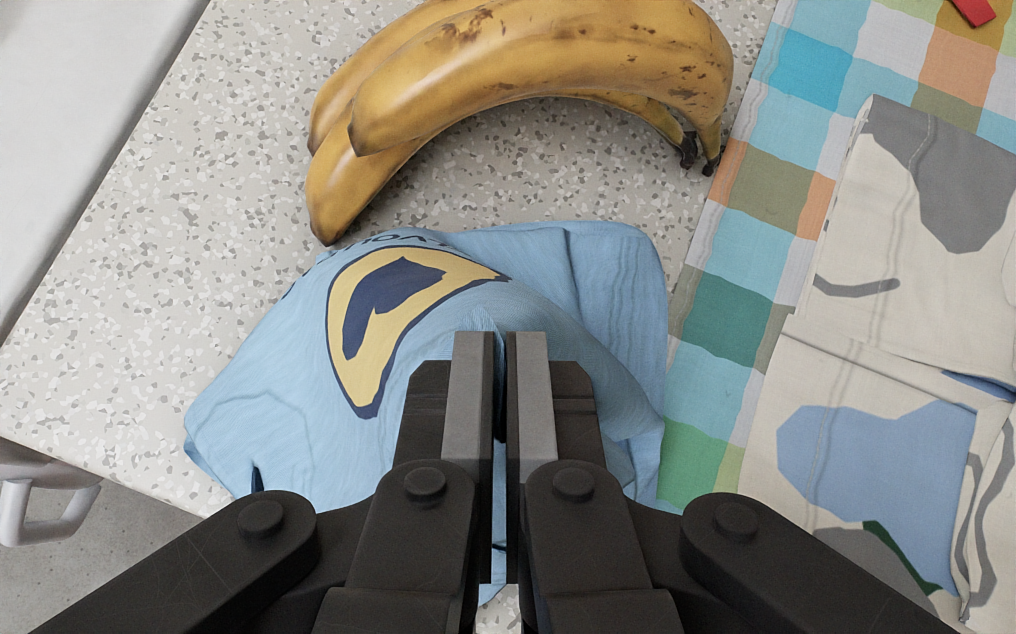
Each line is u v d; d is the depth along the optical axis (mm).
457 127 334
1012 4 380
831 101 357
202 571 86
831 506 308
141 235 308
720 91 286
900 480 313
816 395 318
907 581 301
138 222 309
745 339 325
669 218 335
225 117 323
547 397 117
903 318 330
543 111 340
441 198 325
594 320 318
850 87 360
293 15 338
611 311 320
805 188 345
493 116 337
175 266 306
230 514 93
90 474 704
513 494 107
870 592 84
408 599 76
